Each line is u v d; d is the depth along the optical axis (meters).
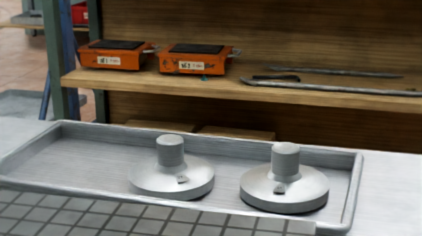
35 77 3.736
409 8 1.845
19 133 0.451
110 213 0.260
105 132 0.422
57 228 0.248
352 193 0.319
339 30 1.929
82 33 4.844
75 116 2.510
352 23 1.910
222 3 2.005
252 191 0.330
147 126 2.072
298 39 1.977
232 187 0.355
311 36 1.961
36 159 0.397
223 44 2.054
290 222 0.251
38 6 4.868
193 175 0.347
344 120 2.031
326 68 1.969
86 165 0.387
